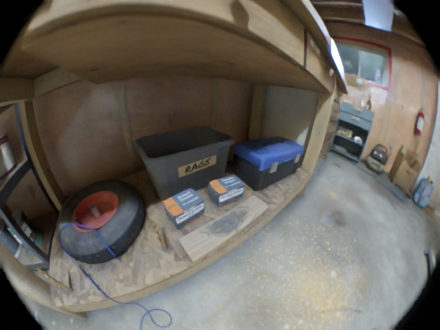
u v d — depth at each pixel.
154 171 0.435
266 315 0.291
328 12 0.822
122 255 0.304
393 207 0.616
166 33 0.129
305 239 0.589
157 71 0.414
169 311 0.298
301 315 0.256
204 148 0.507
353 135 1.686
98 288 0.181
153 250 0.346
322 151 0.908
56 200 0.363
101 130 0.550
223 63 0.340
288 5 0.129
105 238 0.262
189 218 0.443
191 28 0.124
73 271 0.184
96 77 0.269
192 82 0.764
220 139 0.678
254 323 0.268
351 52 1.215
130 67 0.281
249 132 1.161
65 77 0.256
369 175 1.188
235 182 0.552
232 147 1.002
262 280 0.429
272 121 1.002
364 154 1.587
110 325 0.161
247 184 0.660
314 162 0.758
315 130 0.698
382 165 1.105
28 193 0.273
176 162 0.469
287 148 0.650
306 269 0.440
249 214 0.480
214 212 0.508
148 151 0.634
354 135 1.669
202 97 0.848
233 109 1.055
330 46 0.233
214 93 0.872
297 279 0.407
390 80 0.730
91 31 0.060
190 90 0.786
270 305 0.327
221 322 0.279
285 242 0.590
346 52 1.302
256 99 0.992
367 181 1.061
